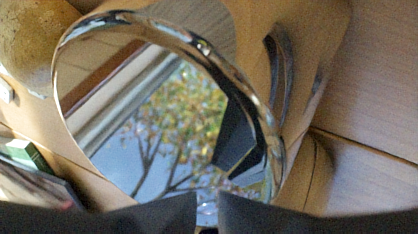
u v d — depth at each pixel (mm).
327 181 205
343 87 185
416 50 153
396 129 184
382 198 219
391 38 156
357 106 188
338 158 216
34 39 192
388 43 158
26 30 193
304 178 190
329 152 217
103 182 384
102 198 413
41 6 199
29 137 410
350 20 161
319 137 213
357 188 224
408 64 159
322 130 211
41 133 385
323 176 202
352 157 211
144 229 59
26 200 514
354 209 237
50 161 421
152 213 72
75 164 392
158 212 74
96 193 412
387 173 205
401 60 160
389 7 147
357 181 220
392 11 148
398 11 146
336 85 187
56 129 361
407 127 180
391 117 181
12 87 355
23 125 398
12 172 462
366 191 222
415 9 141
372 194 221
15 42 195
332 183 214
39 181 423
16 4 199
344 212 243
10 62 205
